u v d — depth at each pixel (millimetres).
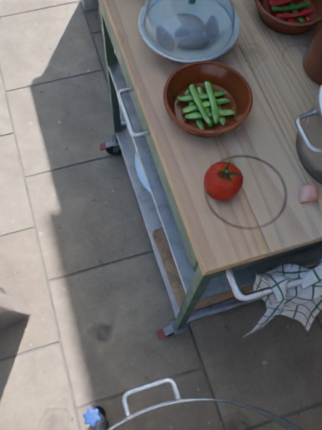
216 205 739
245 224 727
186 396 1410
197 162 771
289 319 1513
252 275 1034
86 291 1537
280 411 1398
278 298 749
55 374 1428
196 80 825
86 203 1669
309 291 790
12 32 1998
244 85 791
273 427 1379
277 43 883
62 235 1616
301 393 1420
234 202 742
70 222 1637
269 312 799
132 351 1461
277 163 774
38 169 1723
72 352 1455
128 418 680
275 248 711
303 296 795
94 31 2010
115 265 1576
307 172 768
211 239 715
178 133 794
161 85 836
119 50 968
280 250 718
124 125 1590
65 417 1378
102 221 1642
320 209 741
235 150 783
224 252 707
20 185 1693
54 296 1528
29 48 1963
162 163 793
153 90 831
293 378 1437
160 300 1530
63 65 1929
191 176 760
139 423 1376
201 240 714
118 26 893
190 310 1098
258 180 760
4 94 1862
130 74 867
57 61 1937
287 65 862
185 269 1036
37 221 1636
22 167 1729
